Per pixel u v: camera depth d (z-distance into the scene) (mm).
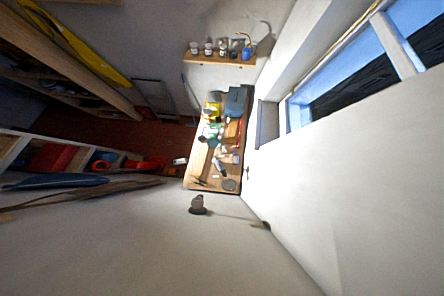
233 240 377
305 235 306
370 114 217
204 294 209
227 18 737
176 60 1079
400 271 154
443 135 142
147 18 783
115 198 635
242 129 1262
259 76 1152
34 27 925
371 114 215
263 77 999
